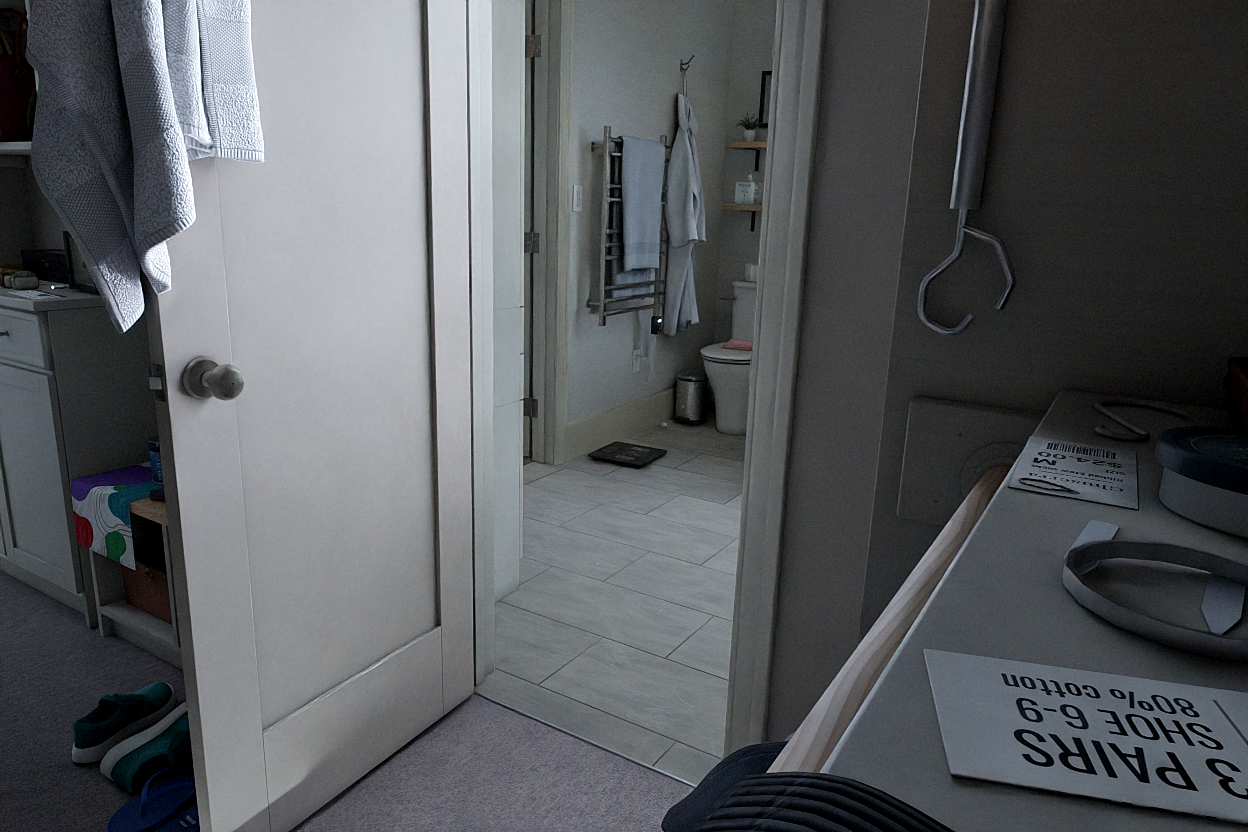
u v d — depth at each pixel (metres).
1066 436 0.442
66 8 1.049
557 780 1.819
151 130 1.103
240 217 1.352
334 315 1.550
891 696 0.199
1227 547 0.298
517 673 2.224
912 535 0.642
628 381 4.446
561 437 3.976
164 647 2.212
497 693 2.131
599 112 3.849
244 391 1.406
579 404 4.087
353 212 1.553
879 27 1.316
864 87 1.344
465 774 1.828
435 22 1.649
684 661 2.311
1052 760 0.177
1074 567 0.272
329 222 1.509
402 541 1.803
